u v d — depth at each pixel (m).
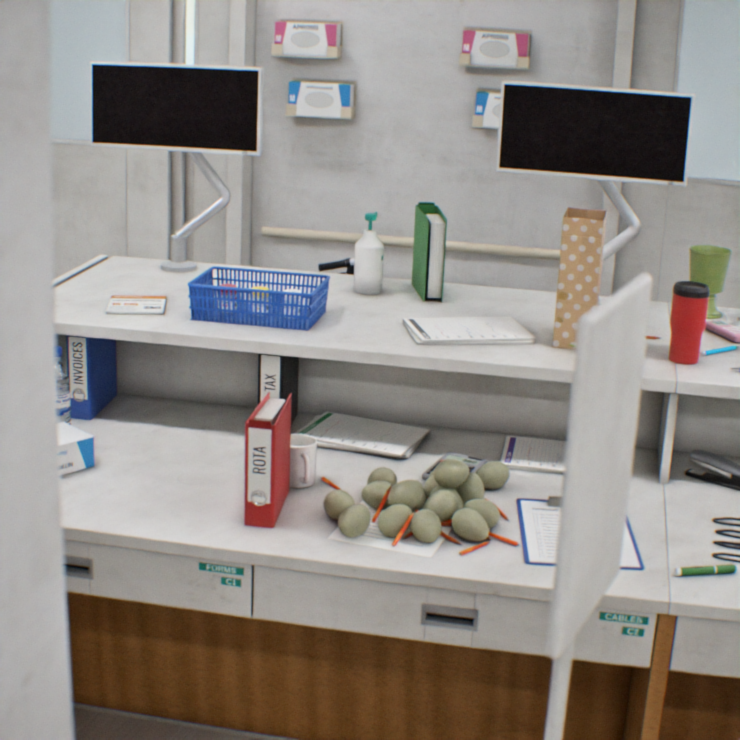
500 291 3.438
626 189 4.663
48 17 1.074
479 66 4.598
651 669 2.346
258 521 2.535
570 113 3.177
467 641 2.407
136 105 3.397
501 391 3.089
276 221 5.008
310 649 3.125
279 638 3.133
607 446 1.468
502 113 3.212
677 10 4.442
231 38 4.683
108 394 3.205
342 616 2.444
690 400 3.001
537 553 2.458
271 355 2.944
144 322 3.009
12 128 1.033
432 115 4.768
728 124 4.533
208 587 2.486
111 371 3.215
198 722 3.256
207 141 3.387
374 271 3.326
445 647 3.049
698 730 2.980
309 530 2.533
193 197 5.006
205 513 2.591
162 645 3.209
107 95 3.405
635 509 2.690
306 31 4.693
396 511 2.501
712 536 2.568
